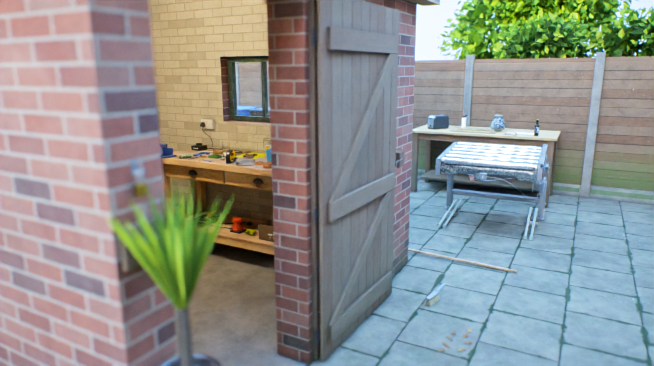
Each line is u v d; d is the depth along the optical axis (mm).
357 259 2929
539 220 5234
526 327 3076
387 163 3191
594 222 5155
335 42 2399
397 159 3399
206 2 4370
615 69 5725
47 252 1667
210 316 3234
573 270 3938
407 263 4100
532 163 4553
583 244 4516
